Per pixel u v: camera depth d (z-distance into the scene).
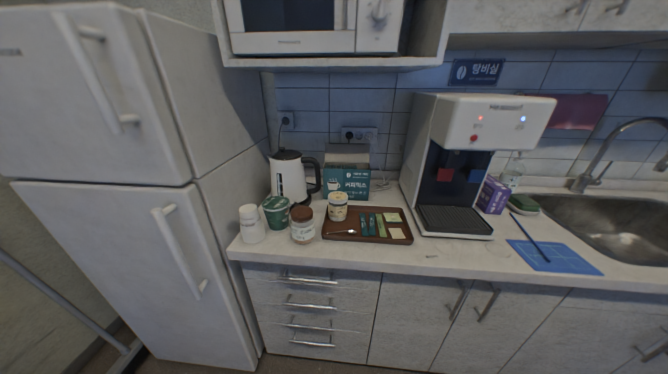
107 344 1.165
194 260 0.651
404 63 0.534
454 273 0.587
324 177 0.865
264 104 1.000
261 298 0.811
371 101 0.947
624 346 0.734
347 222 0.761
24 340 0.870
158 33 0.435
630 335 0.702
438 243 0.666
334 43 0.545
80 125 0.464
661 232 0.892
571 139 0.938
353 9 0.508
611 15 0.508
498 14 0.529
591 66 0.806
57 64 0.404
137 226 0.603
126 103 0.429
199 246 0.618
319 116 1.002
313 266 0.693
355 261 0.603
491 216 0.802
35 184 0.567
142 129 0.453
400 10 0.500
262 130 0.970
